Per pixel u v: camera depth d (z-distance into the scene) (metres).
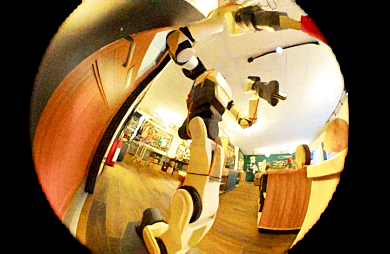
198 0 0.109
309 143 2.142
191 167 0.308
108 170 1.043
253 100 0.409
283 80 1.148
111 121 0.671
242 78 1.675
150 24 0.102
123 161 2.116
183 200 0.194
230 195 1.867
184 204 0.183
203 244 0.277
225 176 2.209
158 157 5.290
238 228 0.457
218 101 0.430
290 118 1.858
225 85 0.497
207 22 0.157
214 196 0.229
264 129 3.042
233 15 0.123
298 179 0.330
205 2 0.135
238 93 2.101
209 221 0.194
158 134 5.645
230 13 0.122
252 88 0.353
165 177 2.489
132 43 0.153
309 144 2.201
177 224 0.146
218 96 0.425
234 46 1.130
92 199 0.291
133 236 0.162
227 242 0.270
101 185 0.570
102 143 0.578
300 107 1.309
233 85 1.946
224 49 1.259
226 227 0.513
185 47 0.214
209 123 0.370
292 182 0.374
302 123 1.647
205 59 1.588
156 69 1.158
